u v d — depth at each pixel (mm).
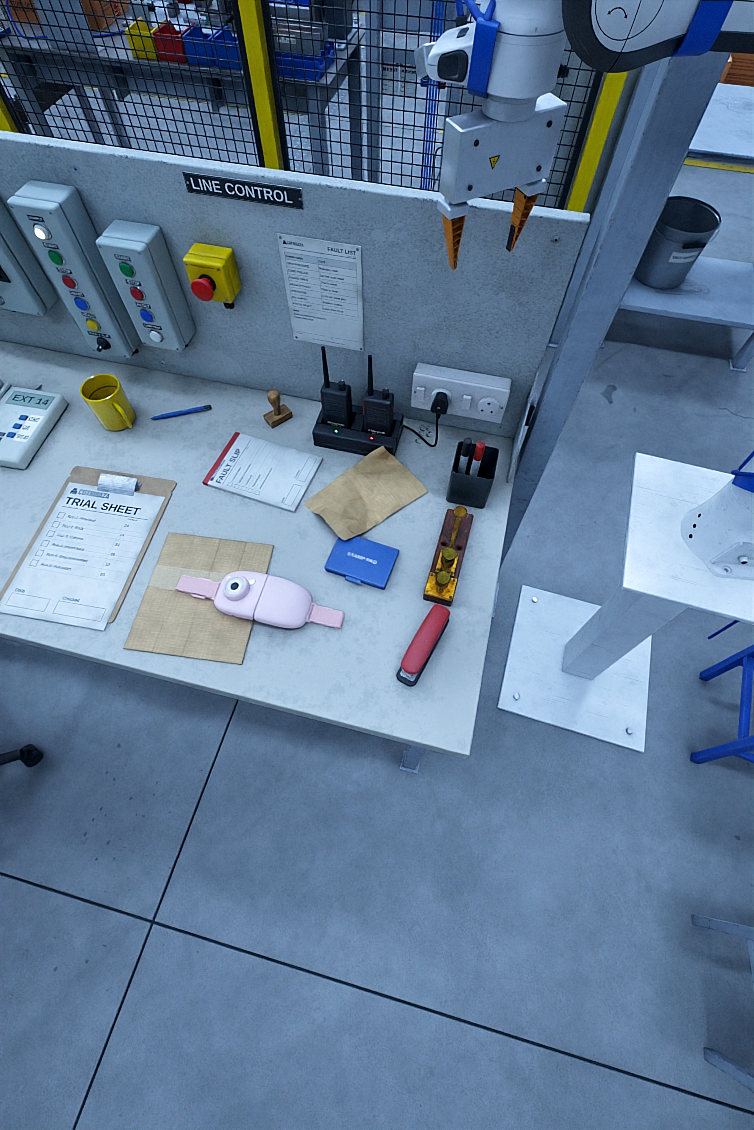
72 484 1083
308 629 936
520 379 1015
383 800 1530
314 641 925
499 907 1406
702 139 1782
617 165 1829
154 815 1507
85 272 959
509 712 1655
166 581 976
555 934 1378
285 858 1457
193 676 893
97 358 1265
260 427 1166
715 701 1677
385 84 2198
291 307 999
